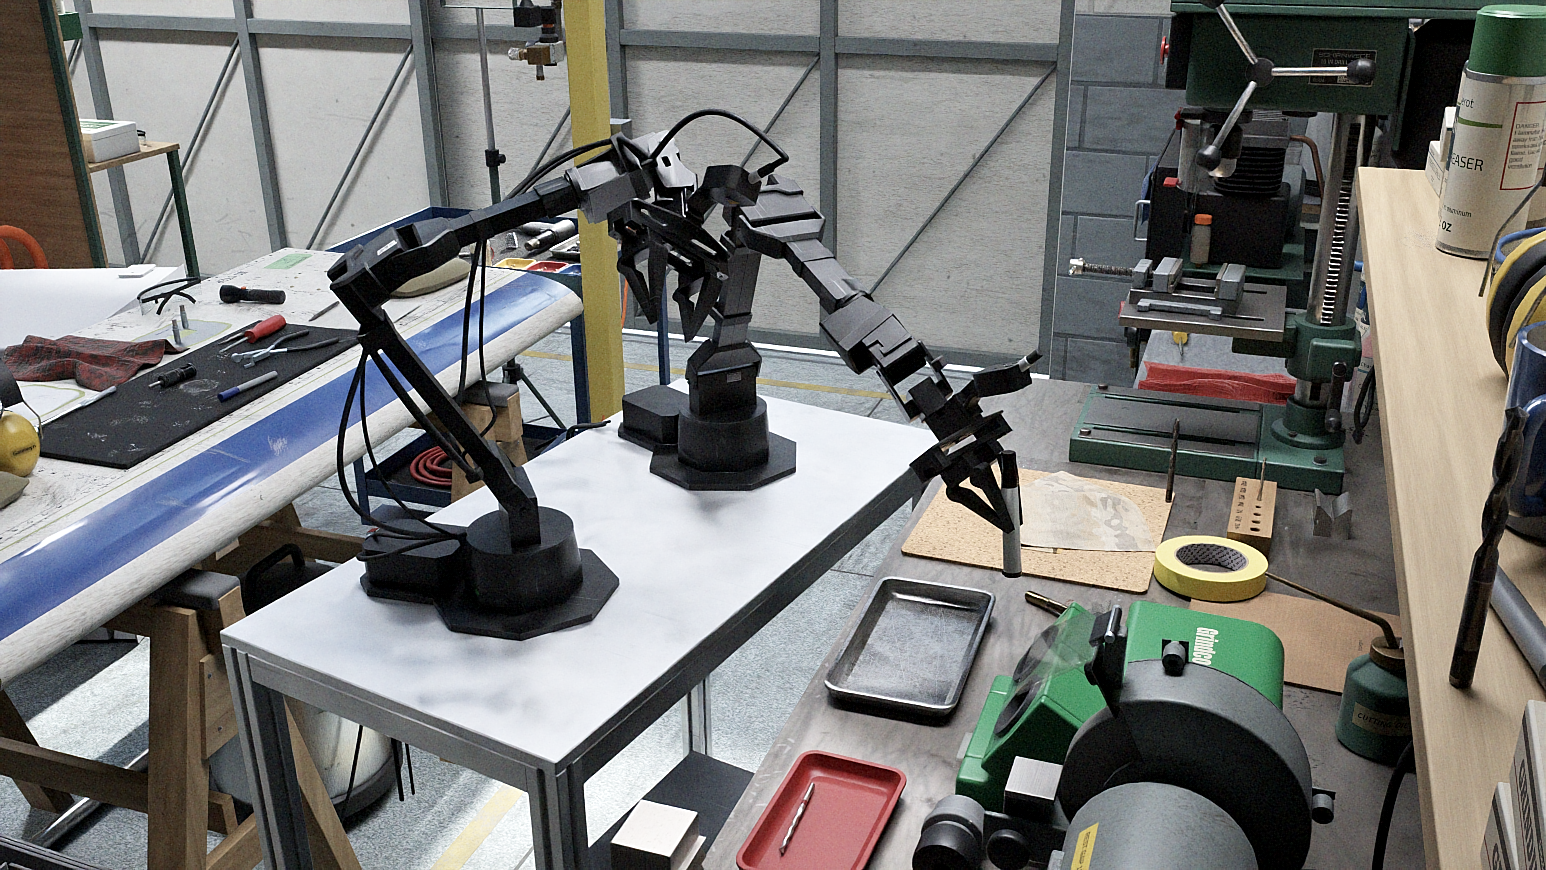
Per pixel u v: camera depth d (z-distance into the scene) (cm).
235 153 539.9
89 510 191.1
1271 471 178.5
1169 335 249.7
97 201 573.1
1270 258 283.9
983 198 451.3
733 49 461.7
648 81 476.3
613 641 152.1
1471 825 49.3
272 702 158.7
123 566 182.8
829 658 142.9
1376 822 118.2
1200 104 169.9
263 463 210.1
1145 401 198.5
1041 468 185.5
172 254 569.8
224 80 528.9
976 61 435.8
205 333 259.8
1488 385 88.7
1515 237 105.5
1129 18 405.0
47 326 301.7
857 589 337.3
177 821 199.0
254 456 210.8
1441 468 77.2
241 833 214.9
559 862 137.1
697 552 171.0
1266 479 179.1
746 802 121.6
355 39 502.6
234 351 247.3
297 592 162.9
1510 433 52.9
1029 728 112.2
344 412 142.7
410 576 160.9
